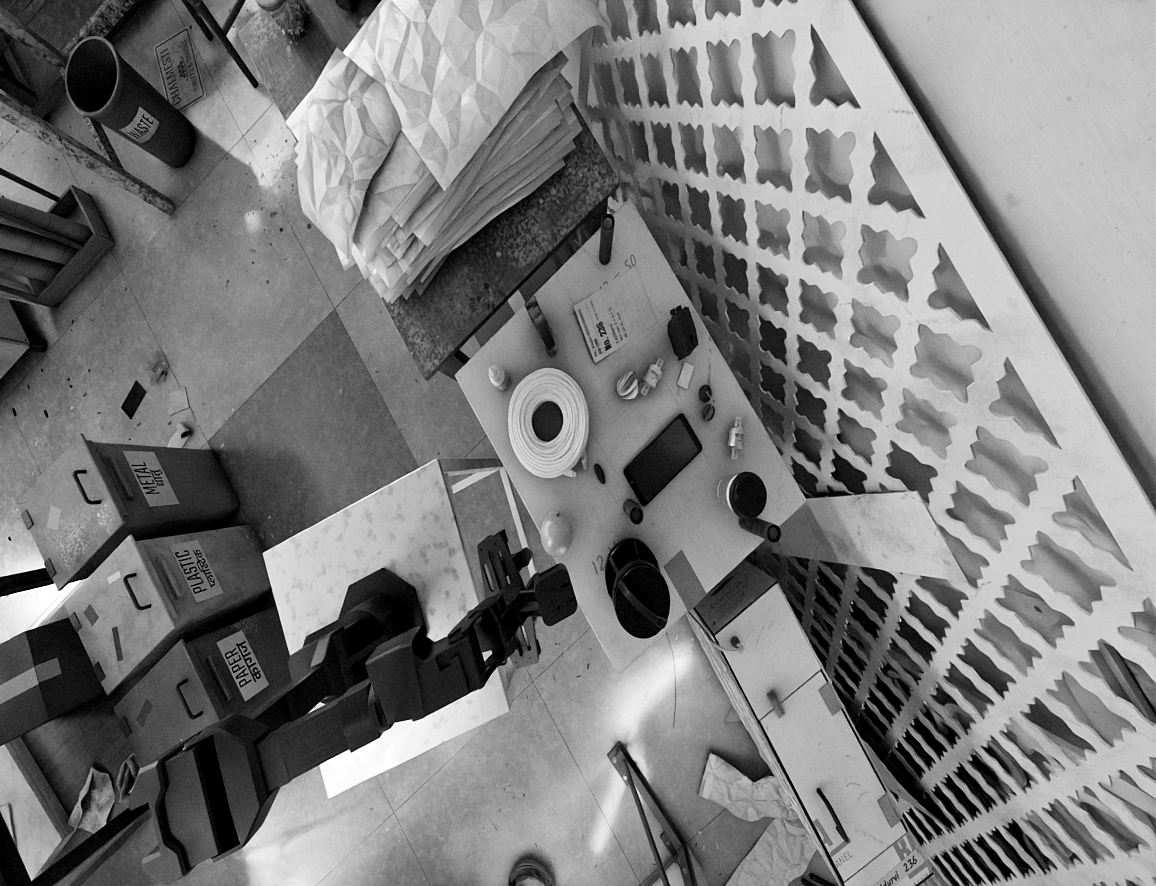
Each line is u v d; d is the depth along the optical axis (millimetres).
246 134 1692
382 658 381
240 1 1526
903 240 523
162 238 1720
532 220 794
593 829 1539
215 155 1703
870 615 907
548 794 1555
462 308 804
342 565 829
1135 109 309
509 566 494
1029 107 359
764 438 733
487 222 777
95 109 1501
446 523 811
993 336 450
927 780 1015
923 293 495
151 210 1726
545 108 686
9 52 1793
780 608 767
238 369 1684
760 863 1479
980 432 562
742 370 1120
